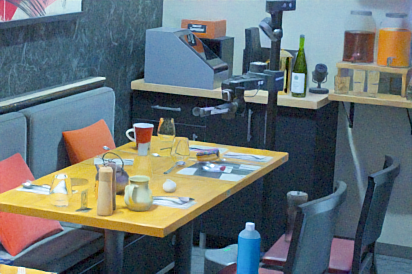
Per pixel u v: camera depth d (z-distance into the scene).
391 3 5.916
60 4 5.211
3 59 4.860
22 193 4.107
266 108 5.810
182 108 5.988
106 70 5.811
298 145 5.775
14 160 4.609
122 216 3.860
